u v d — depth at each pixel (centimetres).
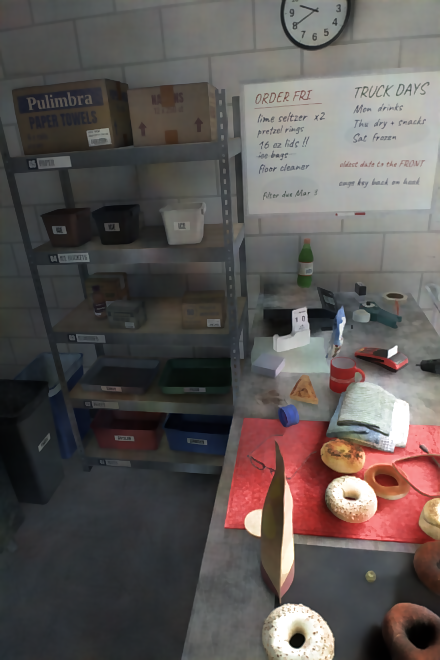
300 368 153.9
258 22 174.8
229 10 174.5
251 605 78.7
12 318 260.9
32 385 216.9
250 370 155.2
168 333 193.0
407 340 167.6
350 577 81.9
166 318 207.9
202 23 178.1
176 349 251.4
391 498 97.0
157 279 233.7
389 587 79.4
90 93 161.4
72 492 226.7
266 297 198.2
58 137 170.0
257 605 78.6
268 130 191.2
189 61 185.3
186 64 186.0
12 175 171.9
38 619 166.0
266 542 75.8
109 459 233.9
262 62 181.0
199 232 176.0
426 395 134.1
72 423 226.3
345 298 210.7
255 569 85.2
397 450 112.4
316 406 133.1
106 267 235.6
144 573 181.9
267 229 212.2
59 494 226.0
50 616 166.9
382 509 95.7
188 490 223.2
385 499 98.1
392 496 96.8
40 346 266.7
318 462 110.6
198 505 213.8
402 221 200.1
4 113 207.6
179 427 252.8
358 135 186.1
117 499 220.6
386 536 89.3
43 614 167.7
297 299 193.5
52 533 203.4
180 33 181.0
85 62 191.9
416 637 71.1
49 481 221.4
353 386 133.9
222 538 92.4
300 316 166.0
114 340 199.1
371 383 142.4
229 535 92.9
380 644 70.6
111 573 182.7
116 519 208.9
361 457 106.4
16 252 240.5
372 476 101.9
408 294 210.2
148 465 231.0
